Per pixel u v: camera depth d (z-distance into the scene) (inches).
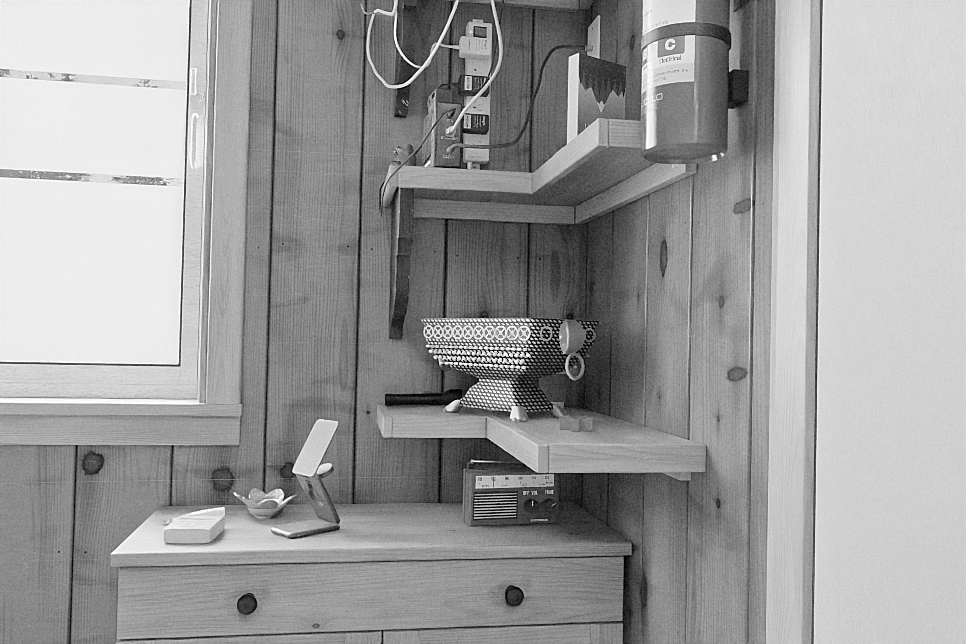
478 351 57.66
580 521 61.09
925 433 35.49
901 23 35.63
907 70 35.64
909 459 35.34
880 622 34.98
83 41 67.17
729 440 42.36
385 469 66.55
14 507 61.86
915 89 35.69
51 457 62.36
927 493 35.46
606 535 56.86
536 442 44.18
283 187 65.59
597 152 45.79
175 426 63.43
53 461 62.38
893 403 35.26
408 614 52.81
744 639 40.30
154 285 67.78
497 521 58.87
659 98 40.01
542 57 69.36
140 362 67.49
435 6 67.90
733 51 43.04
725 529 42.54
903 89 35.59
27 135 66.33
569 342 54.55
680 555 47.97
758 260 39.89
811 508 34.73
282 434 65.24
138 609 50.06
